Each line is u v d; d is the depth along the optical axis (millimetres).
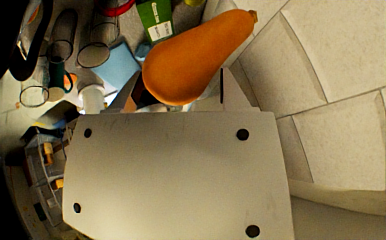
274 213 58
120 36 278
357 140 150
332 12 115
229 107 106
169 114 75
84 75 298
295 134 249
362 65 116
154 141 67
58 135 1487
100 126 64
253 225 53
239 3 228
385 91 101
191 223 51
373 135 128
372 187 137
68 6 79
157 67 103
